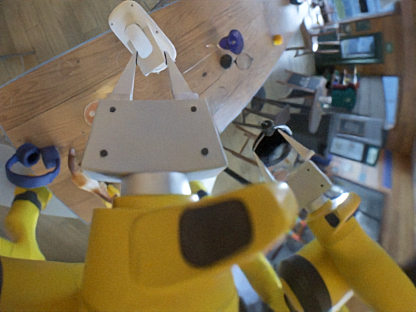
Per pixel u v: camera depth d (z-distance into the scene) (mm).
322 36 3137
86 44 510
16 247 159
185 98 163
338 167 2500
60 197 382
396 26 1431
